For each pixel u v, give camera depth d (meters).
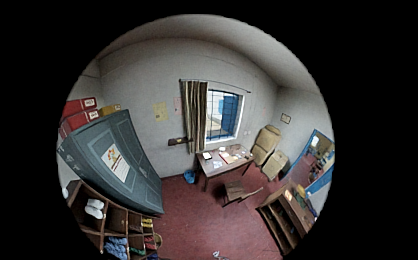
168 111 0.999
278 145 1.737
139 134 1.042
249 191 1.493
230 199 1.072
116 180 0.412
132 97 0.666
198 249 0.608
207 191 1.654
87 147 0.164
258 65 0.583
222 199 1.456
